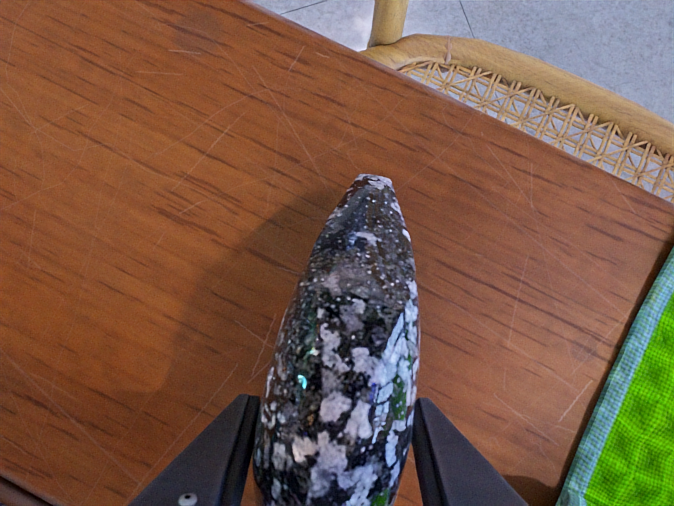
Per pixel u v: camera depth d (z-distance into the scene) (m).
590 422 0.131
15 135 0.141
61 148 0.141
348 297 0.088
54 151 0.141
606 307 0.136
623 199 0.139
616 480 0.128
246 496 0.129
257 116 0.142
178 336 0.134
